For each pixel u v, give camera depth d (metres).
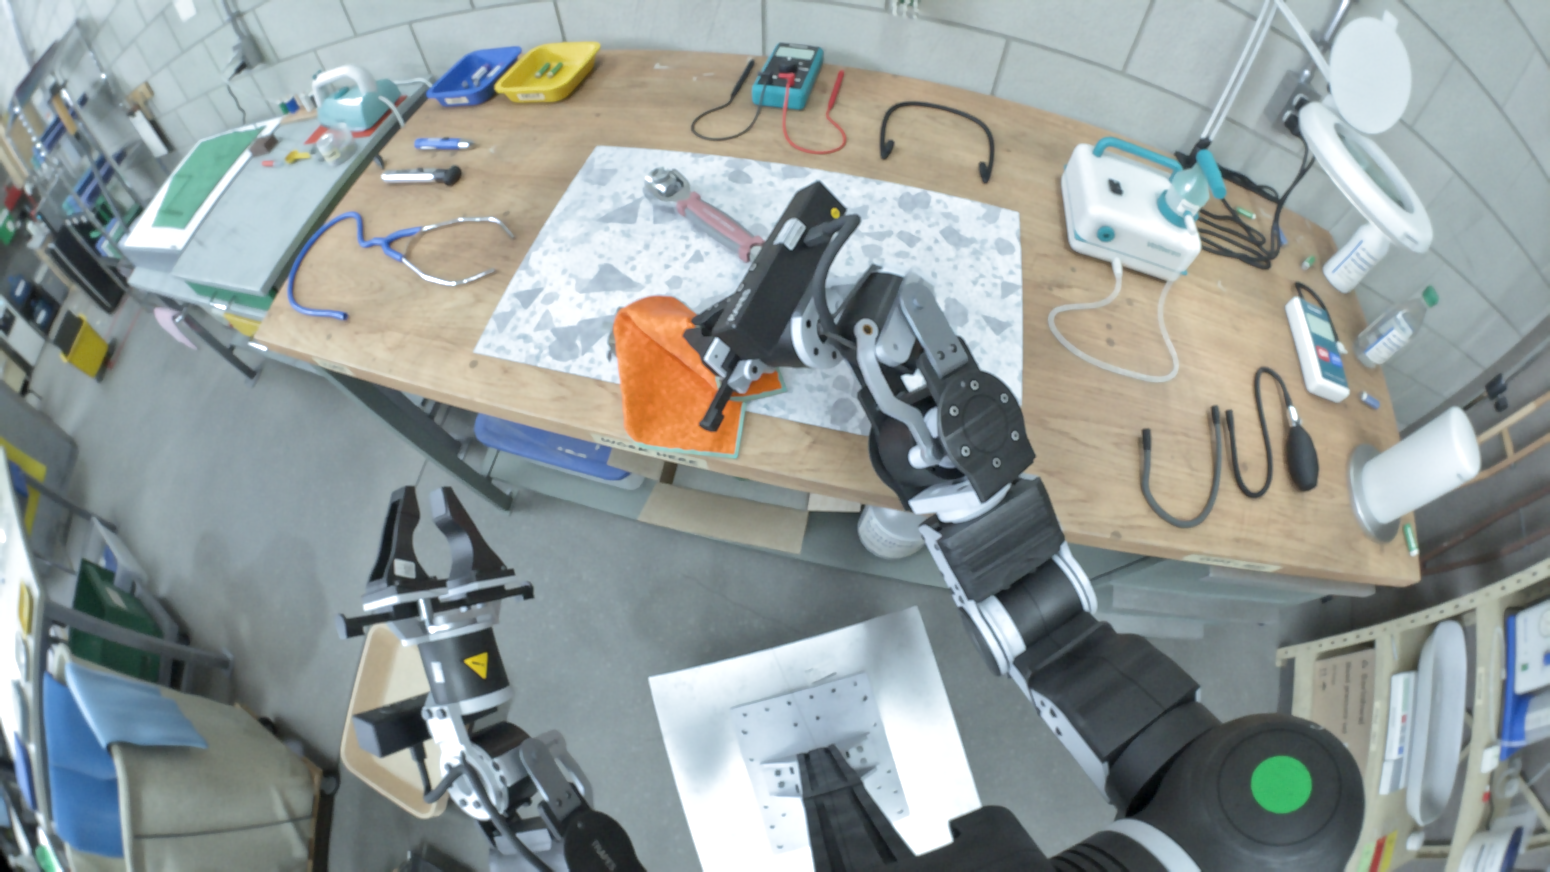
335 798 0.955
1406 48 0.370
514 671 1.197
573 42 0.795
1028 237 0.647
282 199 0.765
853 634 0.839
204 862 0.382
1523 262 0.450
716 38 0.833
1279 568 0.474
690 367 0.518
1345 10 0.388
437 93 0.746
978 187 0.684
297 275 0.616
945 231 0.641
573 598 1.291
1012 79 0.784
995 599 0.339
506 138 0.728
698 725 0.769
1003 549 0.319
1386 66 0.281
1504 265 0.504
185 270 0.698
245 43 0.740
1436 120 0.423
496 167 0.696
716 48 0.852
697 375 0.539
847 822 0.350
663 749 1.139
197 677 1.010
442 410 1.508
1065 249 0.641
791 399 0.536
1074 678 0.255
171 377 1.538
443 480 1.411
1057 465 0.513
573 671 1.210
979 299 0.596
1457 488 0.804
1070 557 0.336
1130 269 0.634
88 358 1.365
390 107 0.870
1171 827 0.138
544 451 1.080
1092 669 0.253
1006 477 0.311
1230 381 0.565
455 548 0.346
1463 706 0.545
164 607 1.088
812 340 0.375
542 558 1.331
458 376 0.542
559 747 0.312
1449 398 0.928
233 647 1.095
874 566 1.196
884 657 0.823
